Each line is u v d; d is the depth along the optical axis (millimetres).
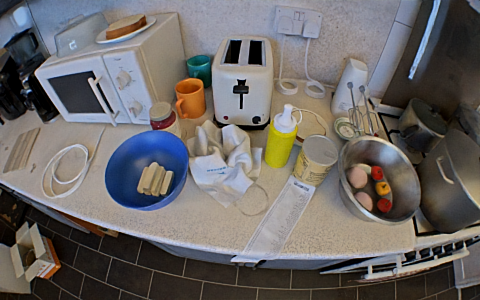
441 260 449
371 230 399
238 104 497
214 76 456
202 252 716
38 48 611
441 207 340
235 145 487
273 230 413
